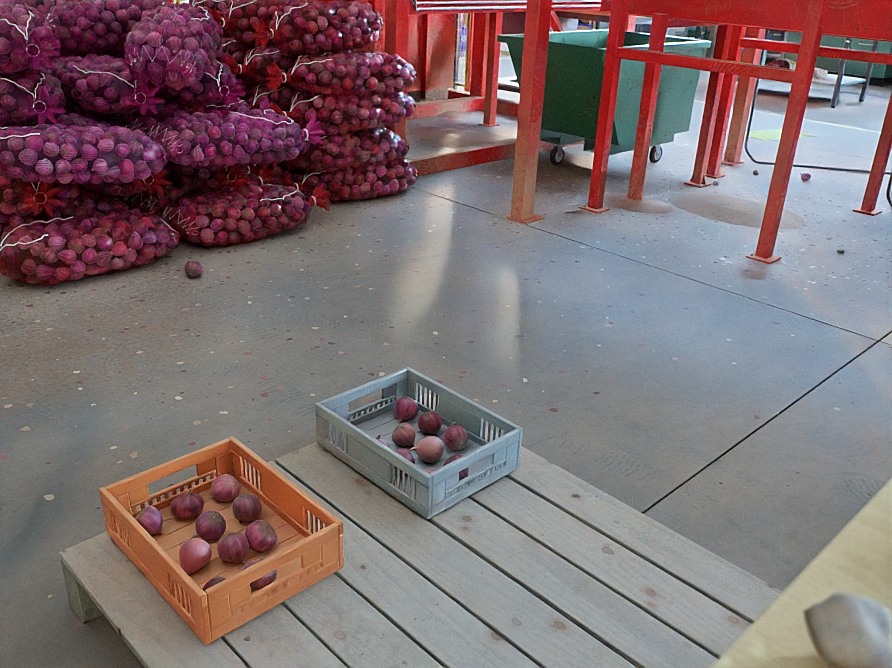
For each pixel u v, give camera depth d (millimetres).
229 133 3467
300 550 1497
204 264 3473
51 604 1688
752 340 3014
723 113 5093
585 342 2937
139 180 3300
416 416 2115
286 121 3714
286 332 2906
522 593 1574
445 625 1492
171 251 3444
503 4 4996
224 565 1583
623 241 3995
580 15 6393
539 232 4066
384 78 4212
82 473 2100
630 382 2676
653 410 2517
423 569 1623
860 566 543
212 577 1550
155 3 3887
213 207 3574
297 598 1537
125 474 2104
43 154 2985
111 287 3205
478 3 4851
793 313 3264
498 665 1414
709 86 4811
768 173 5415
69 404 2402
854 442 2399
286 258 3581
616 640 1476
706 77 9699
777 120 7255
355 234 3916
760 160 5760
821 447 2366
